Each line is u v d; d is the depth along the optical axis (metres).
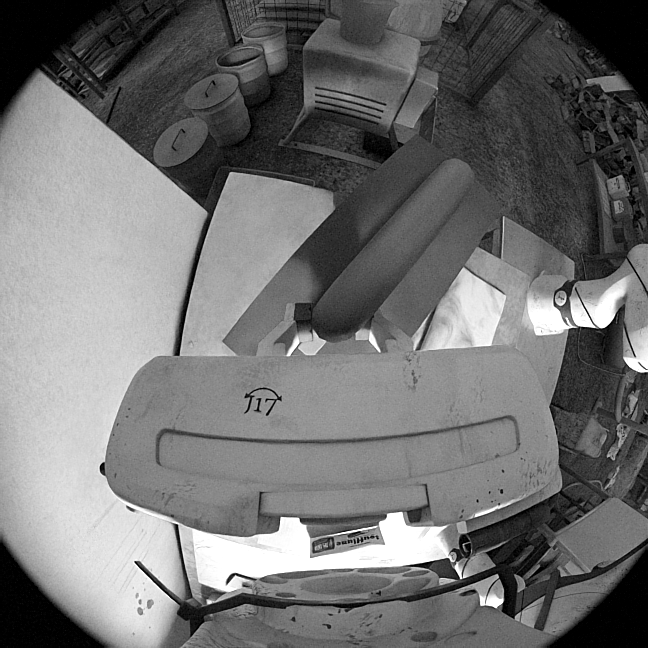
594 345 1.398
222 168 0.959
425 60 1.073
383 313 0.171
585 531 0.434
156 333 0.354
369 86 0.412
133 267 0.255
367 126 0.582
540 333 0.514
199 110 0.741
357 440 0.078
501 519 0.058
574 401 1.431
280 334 0.122
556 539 0.483
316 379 0.094
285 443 0.078
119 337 0.257
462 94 1.059
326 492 0.054
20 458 0.078
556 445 0.063
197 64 0.977
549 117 1.160
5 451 0.060
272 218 0.355
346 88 0.437
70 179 0.108
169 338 0.404
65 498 0.128
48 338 0.133
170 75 0.968
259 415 0.083
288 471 0.071
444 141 1.163
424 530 0.437
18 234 0.074
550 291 0.440
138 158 0.184
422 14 0.280
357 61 0.335
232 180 0.344
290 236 0.359
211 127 0.892
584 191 1.254
